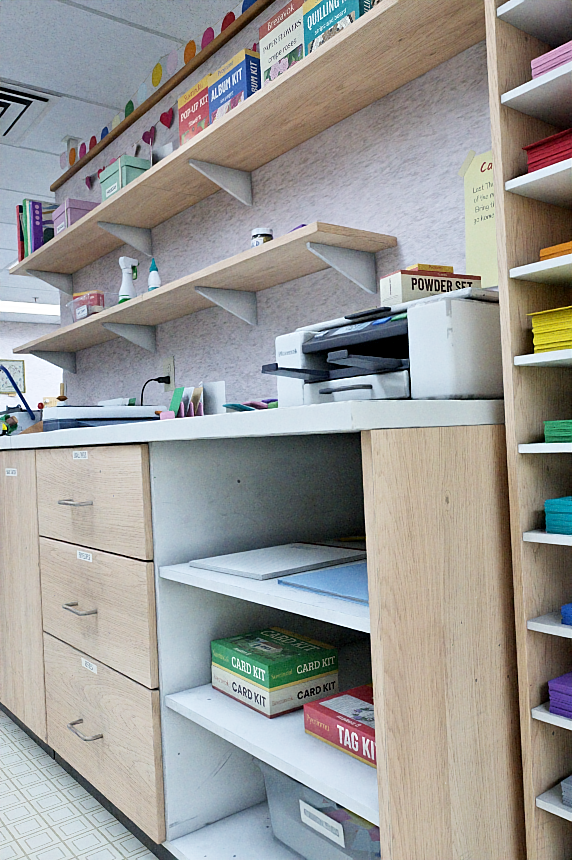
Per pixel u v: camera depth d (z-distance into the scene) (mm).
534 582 985
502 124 979
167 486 1344
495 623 1002
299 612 995
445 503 946
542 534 947
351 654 1523
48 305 7289
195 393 1957
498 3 984
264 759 1074
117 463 1408
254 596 1082
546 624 946
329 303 1868
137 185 2186
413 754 891
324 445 1587
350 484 1631
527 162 966
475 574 979
